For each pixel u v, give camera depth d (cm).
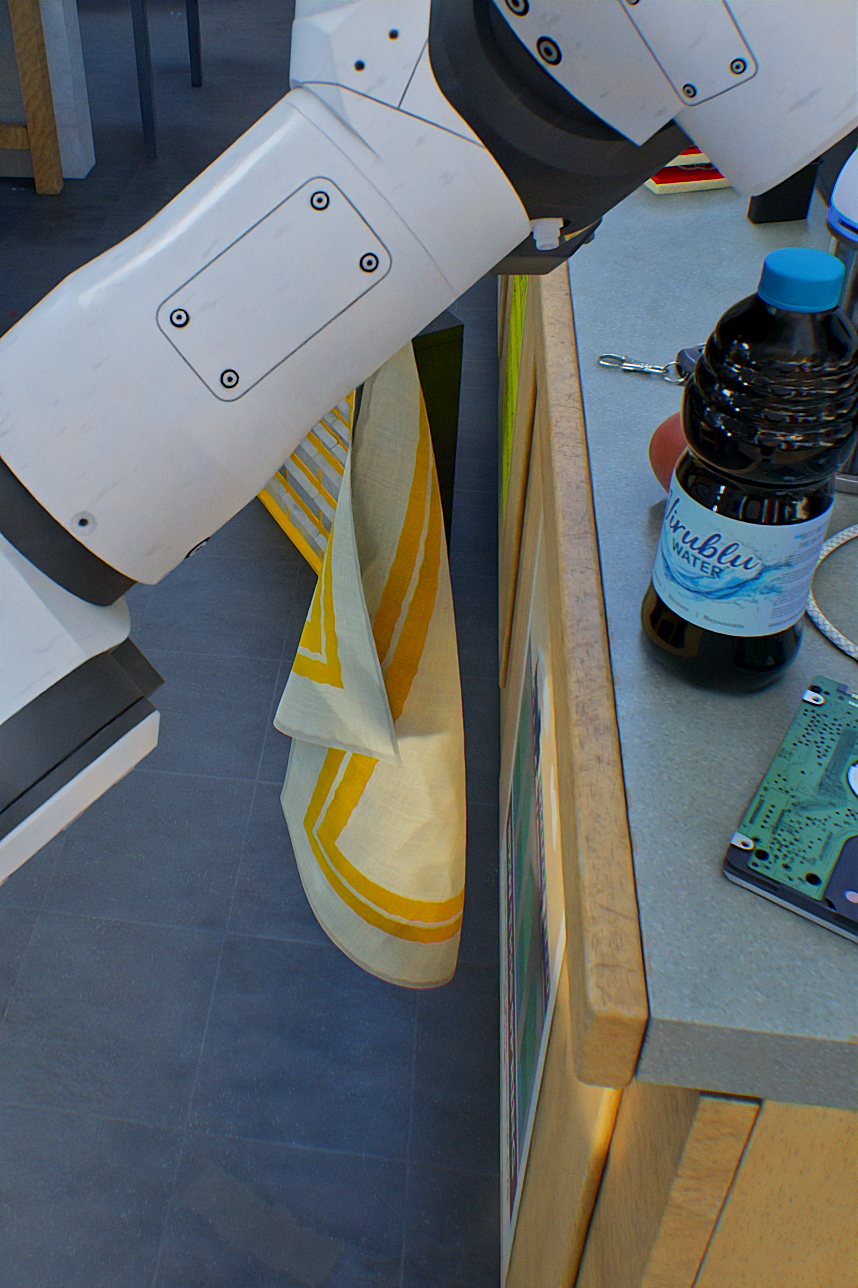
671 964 36.7
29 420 27.4
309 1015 132.4
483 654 177.2
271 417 28.1
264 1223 115.4
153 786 159.2
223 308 27.1
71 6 315.4
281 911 143.2
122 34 451.5
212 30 451.7
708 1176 39.8
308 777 75.3
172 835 152.7
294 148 27.3
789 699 45.3
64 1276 112.3
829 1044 34.7
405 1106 124.0
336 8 26.9
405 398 57.9
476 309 264.5
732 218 80.6
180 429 27.2
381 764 68.8
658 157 33.9
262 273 27.0
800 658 47.0
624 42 28.8
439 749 68.7
